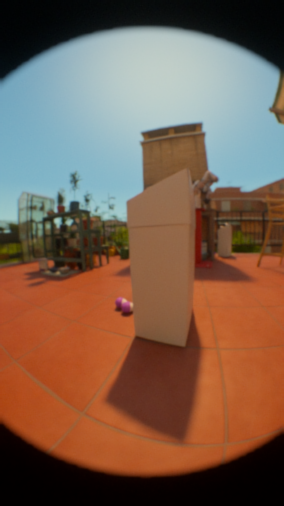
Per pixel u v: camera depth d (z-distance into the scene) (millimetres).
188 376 311
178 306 423
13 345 354
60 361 347
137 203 434
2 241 1928
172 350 424
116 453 96
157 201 407
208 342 443
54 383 258
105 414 197
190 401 231
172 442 127
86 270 1704
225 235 2365
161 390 273
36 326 512
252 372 269
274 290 788
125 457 87
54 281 1223
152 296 456
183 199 376
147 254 445
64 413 175
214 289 951
